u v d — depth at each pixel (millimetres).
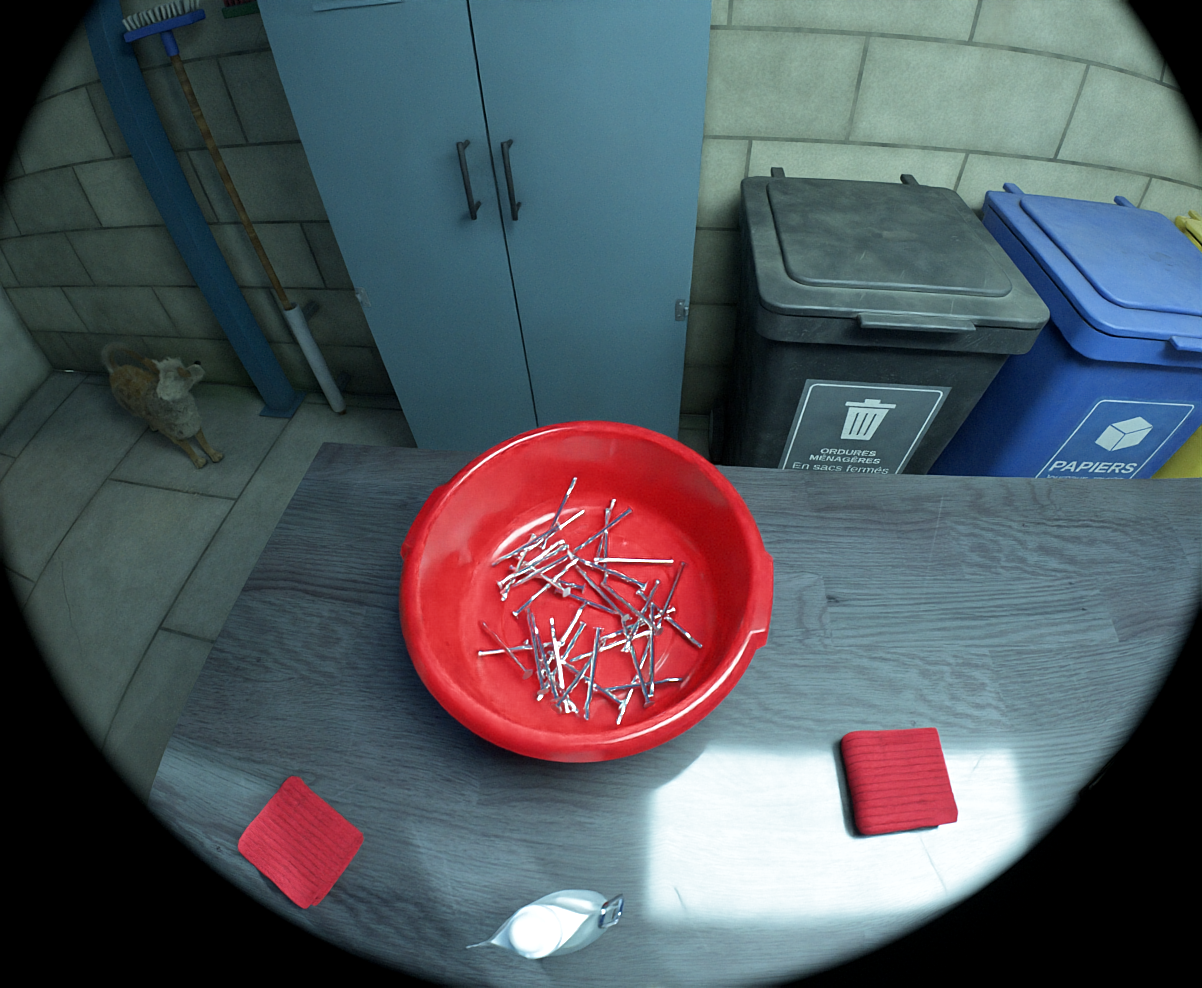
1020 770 507
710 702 473
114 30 1120
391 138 906
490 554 728
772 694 596
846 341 876
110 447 1875
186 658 1314
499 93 839
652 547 738
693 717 465
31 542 1548
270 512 1666
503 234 1012
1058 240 962
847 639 637
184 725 564
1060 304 893
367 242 1054
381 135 904
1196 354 794
